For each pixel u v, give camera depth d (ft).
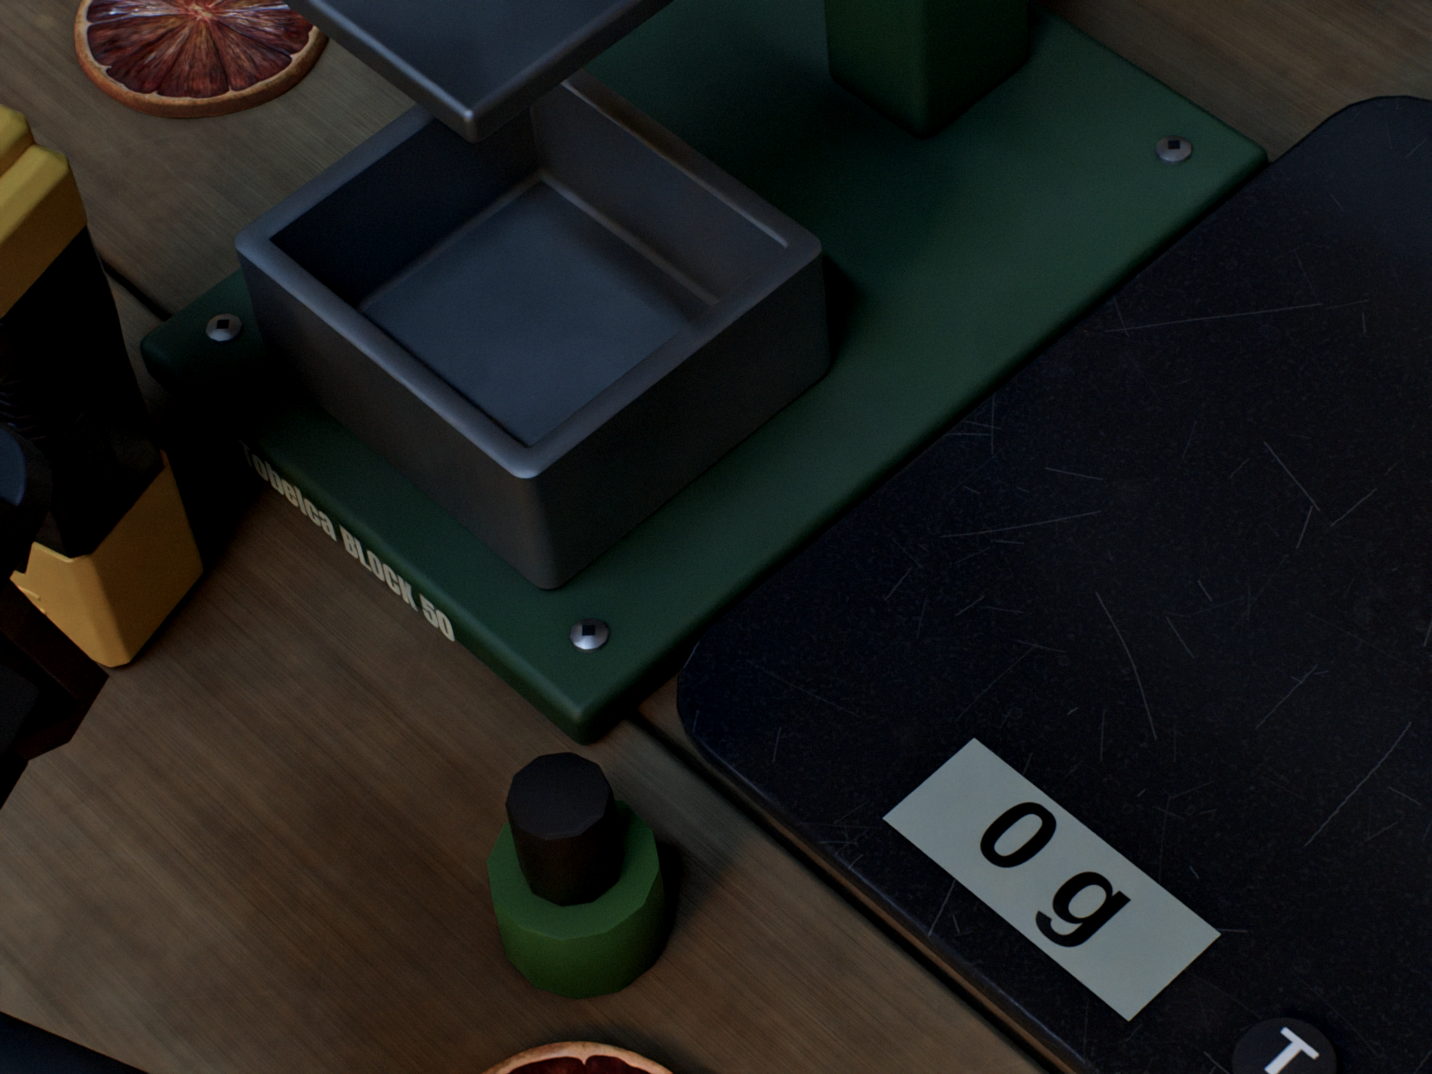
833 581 2.119
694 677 2.084
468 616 2.152
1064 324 2.262
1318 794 1.998
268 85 2.487
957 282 2.284
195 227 2.426
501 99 1.872
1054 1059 1.980
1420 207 2.264
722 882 2.064
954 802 2.014
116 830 2.123
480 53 1.889
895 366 2.245
